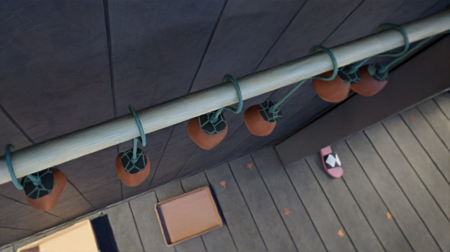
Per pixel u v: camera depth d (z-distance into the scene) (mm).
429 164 1972
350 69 470
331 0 478
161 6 336
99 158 781
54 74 376
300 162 1919
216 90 336
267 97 868
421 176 1935
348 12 545
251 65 597
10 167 283
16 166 288
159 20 358
